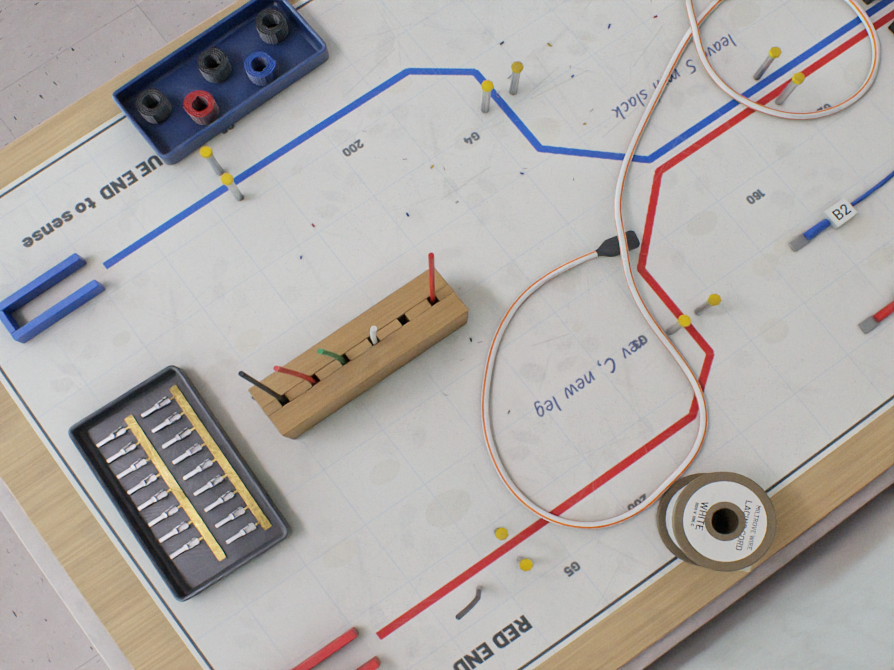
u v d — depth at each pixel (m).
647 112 0.717
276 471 0.678
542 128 0.721
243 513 0.666
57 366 0.691
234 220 0.709
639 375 0.689
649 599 0.663
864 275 0.702
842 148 0.719
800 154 0.718
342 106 0.724
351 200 0.712
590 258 0.694
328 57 0.727
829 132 0.721
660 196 0.712
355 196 0.712
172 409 0.683
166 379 0.686
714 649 0.654
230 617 0.661
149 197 0.712
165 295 0.700
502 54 0.732
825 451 0.680
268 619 0.660
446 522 0.672
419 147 0.719
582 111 0.724
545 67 0.730
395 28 0.735
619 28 0.735
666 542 0.665
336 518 0.672
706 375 0.689
